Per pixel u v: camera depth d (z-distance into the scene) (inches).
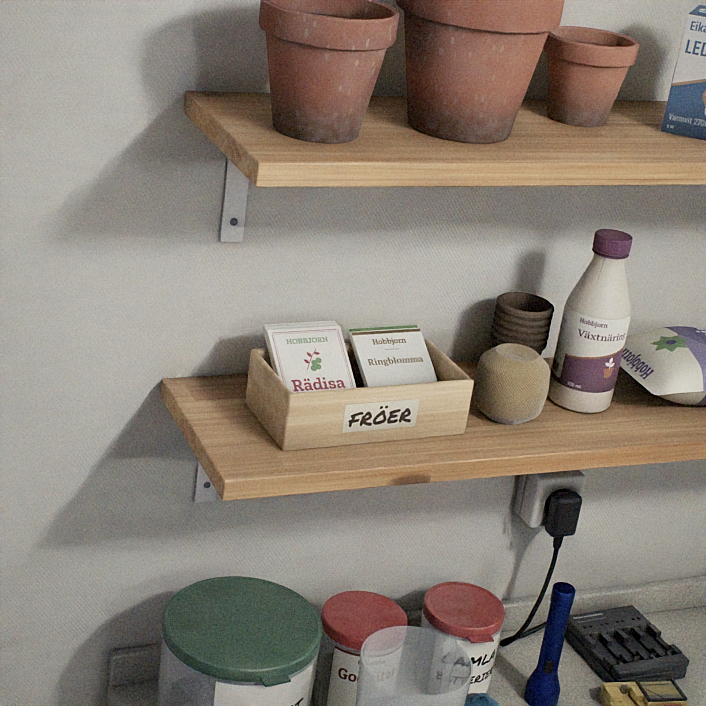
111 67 52.67
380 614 63.27
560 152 52.68
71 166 53.68
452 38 50.24
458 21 49.57
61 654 62.81
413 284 61.49
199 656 56.69
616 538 72.35
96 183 54.31
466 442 56.98
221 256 57.53
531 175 51.16
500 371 57.64
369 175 48.74
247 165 48.00
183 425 56.21
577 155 52.58
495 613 65.27
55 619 61.93
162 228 56.08
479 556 69.48
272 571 65.20
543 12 50.06
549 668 65.40
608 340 59.31
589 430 59.38
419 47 51.30
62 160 53.46
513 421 58.36
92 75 52.54
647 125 57.86
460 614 64.83
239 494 52.30
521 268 63.22
